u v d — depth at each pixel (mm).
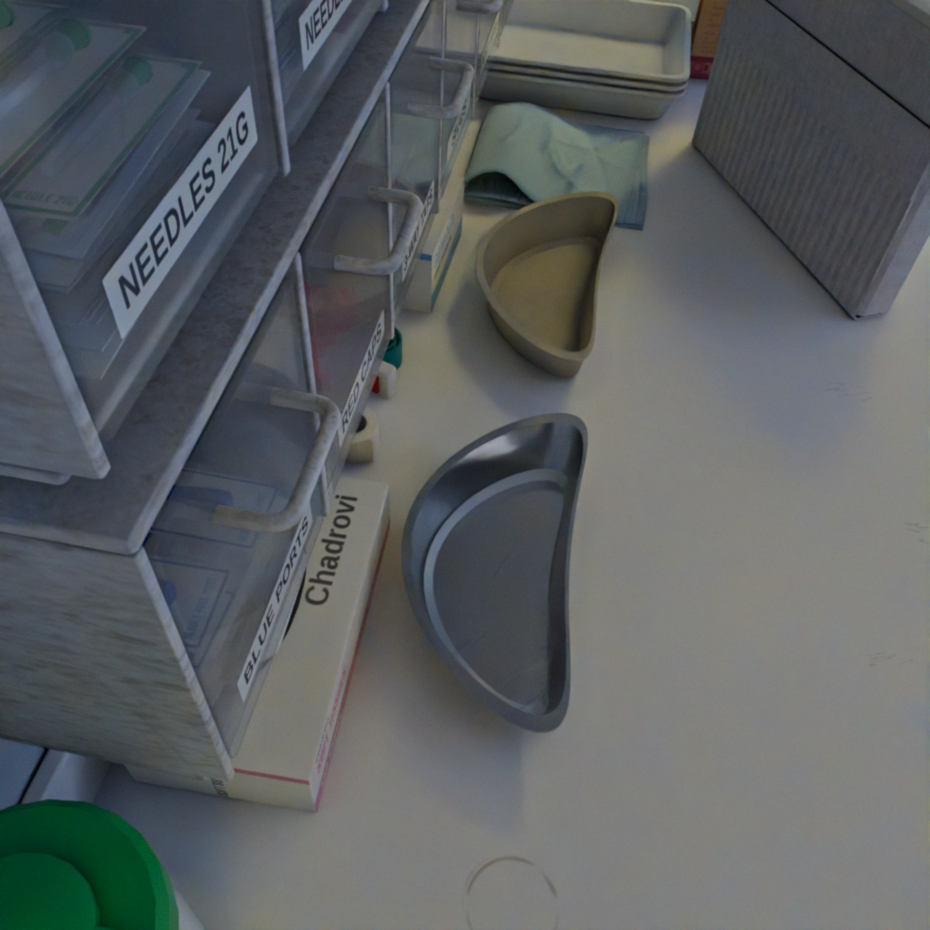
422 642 574
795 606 605
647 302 821
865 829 506
